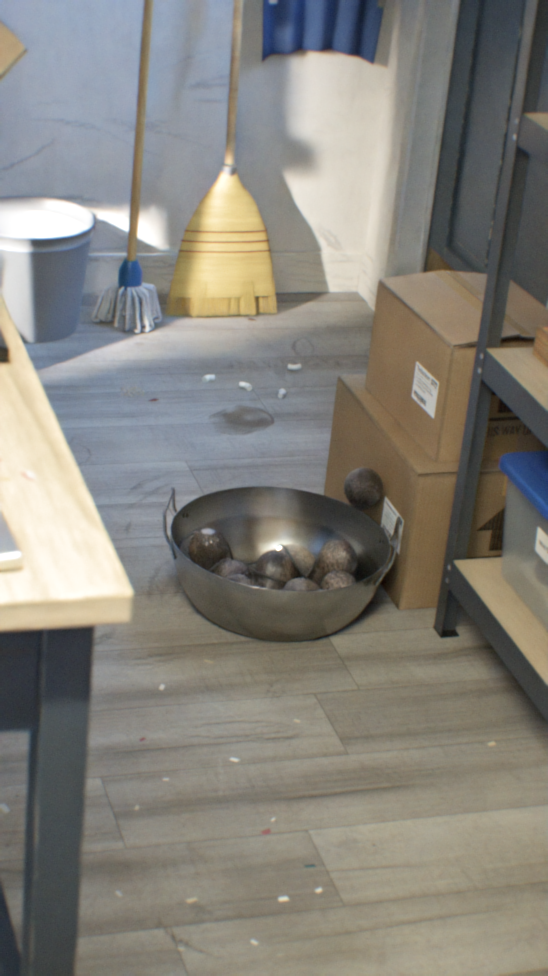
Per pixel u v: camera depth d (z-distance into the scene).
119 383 4.182
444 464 3.289
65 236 4.236
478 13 4.272
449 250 4.506
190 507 3.390
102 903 2.542
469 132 4.363
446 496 3.281
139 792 2.785
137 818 2.726
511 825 2.798
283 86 4.580
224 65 4.512
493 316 3.045
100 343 4.388
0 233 4.484
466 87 4.352
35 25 4.333
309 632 3.197
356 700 3.077
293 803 2.798
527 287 4.098
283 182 4.696
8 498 1.639
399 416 3.424
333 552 3.364
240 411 4.105
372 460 3.459
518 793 2.877
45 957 1.688
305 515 3.483
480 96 4.292
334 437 3.660
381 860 2.690
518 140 2.893
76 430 3.933
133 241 4.434
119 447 3.877
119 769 2.834
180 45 4.457
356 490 3.373
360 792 2.840
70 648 1.546
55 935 1.680
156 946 2.472
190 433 3.975
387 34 4.597
